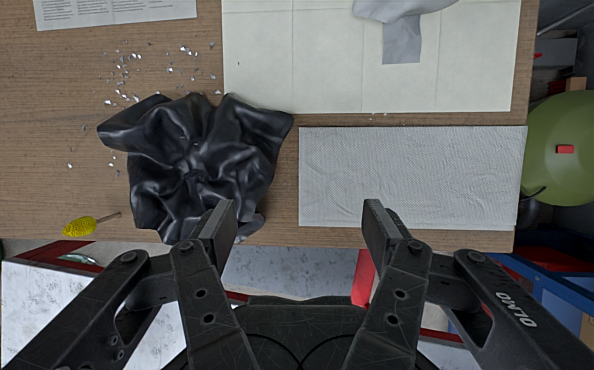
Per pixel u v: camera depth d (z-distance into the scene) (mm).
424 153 302
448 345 392
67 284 427
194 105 286
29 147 345
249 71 310
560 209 1076
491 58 288
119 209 345
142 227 293
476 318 89
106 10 314
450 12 285
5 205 358
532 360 61
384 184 310
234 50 308
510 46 285
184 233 310
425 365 58
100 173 341
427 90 297
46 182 349
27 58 330
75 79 328
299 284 974
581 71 998
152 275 90
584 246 981
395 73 298
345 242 327
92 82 327
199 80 317
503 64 288
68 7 317
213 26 308
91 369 64
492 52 287
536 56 961
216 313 64
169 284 93
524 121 294
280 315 70
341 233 326
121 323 89
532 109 723
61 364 60
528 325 65
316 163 313
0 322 1398
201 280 74
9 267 432
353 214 317
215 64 313
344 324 67
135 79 323
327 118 310
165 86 321
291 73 306
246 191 276
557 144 667
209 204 310
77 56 325
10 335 448
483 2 282
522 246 1008
